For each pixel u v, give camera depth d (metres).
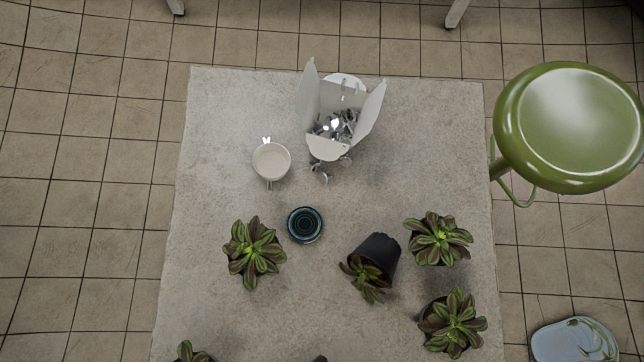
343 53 1.896
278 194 0.886
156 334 0.802
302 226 0.840
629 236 1.731
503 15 1.986
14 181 1.670
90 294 1.572
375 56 1.900
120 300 1.571
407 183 0.906
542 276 1.671
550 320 1.628
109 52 1.837
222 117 0.926
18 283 1.573
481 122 0.953
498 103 0.973
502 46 1.943
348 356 0.807
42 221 1.634
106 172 1.697
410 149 0.928
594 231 1.730
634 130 0.939
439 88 0.971
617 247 1.717
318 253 0.856
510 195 1.328
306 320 0.821
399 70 1.887
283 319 0.819
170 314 0.812
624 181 1.793
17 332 1.532
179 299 0.820
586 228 1.732
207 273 0.835
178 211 0.866
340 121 0.896
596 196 1.770
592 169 0.912
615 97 0.962
